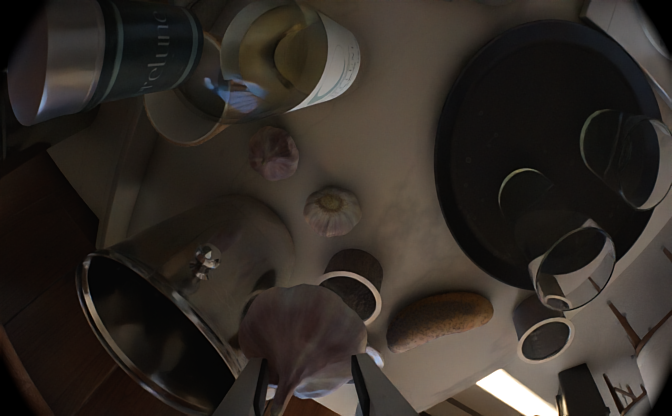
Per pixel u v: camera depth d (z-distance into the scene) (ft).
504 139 0.962
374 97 1.028
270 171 1.080
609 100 0.791
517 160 0.977
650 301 3.838
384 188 1.146
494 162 1.001
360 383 0.346
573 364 4.755
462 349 1.359
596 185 0.921
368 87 1.019
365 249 1.258
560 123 0.885
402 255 1.235
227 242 0.928
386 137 1.073
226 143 1.216
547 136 0.916
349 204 1.086
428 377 1.478
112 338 0.920
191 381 1.014
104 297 0.907
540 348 1.118
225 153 1.234
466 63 0.910
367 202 1.182
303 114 1.104
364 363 0.390
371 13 0.912
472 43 0.878
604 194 0.923
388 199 1.159
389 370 1.509
